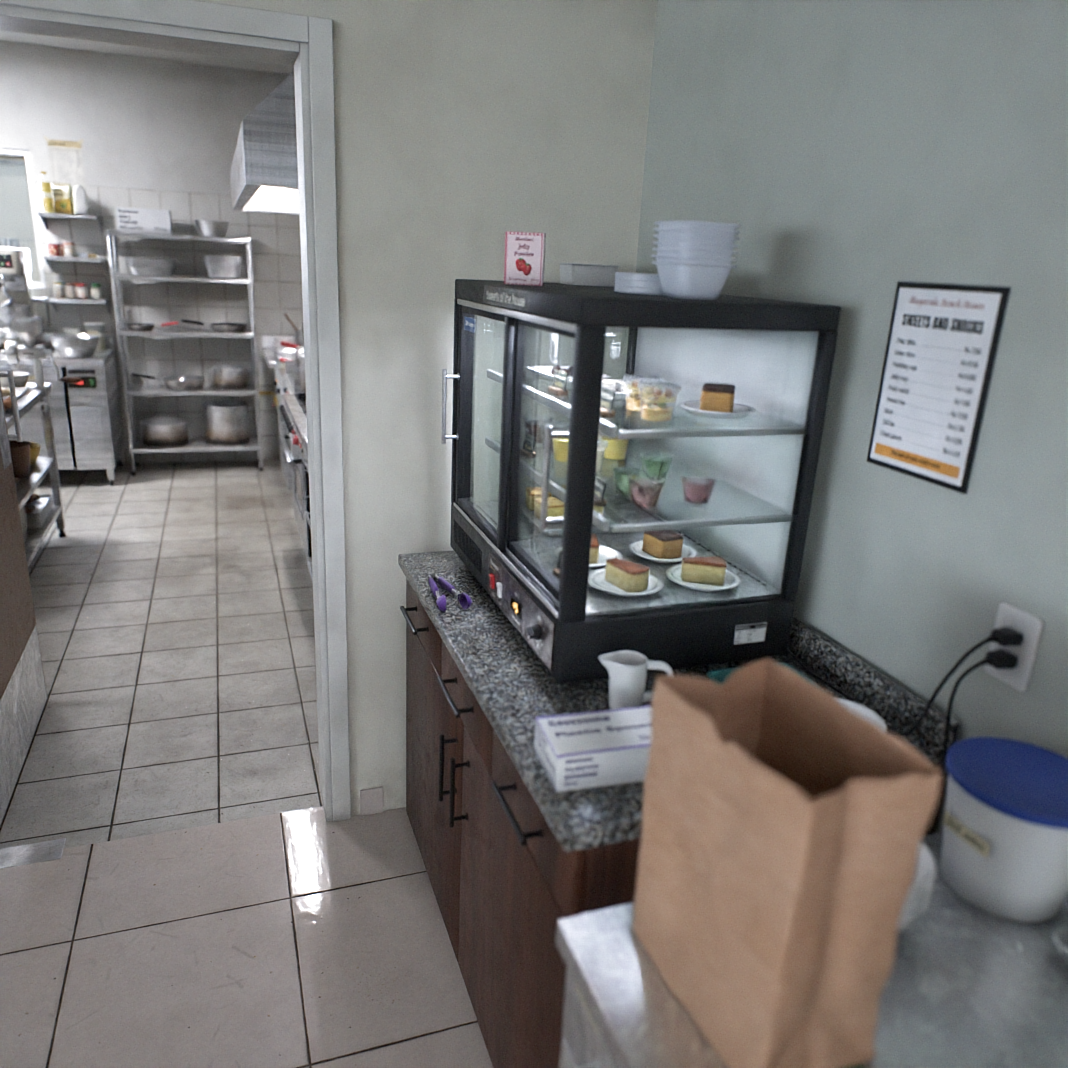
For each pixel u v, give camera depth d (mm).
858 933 835
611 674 1483
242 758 2879
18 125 5703
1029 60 1204
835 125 1584
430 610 1903
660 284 1624
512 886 1500
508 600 1788
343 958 2086
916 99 1400
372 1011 1944
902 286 1446
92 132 5853
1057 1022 961
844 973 851
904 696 1468
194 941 2115
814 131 1639
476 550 2010
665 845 965
